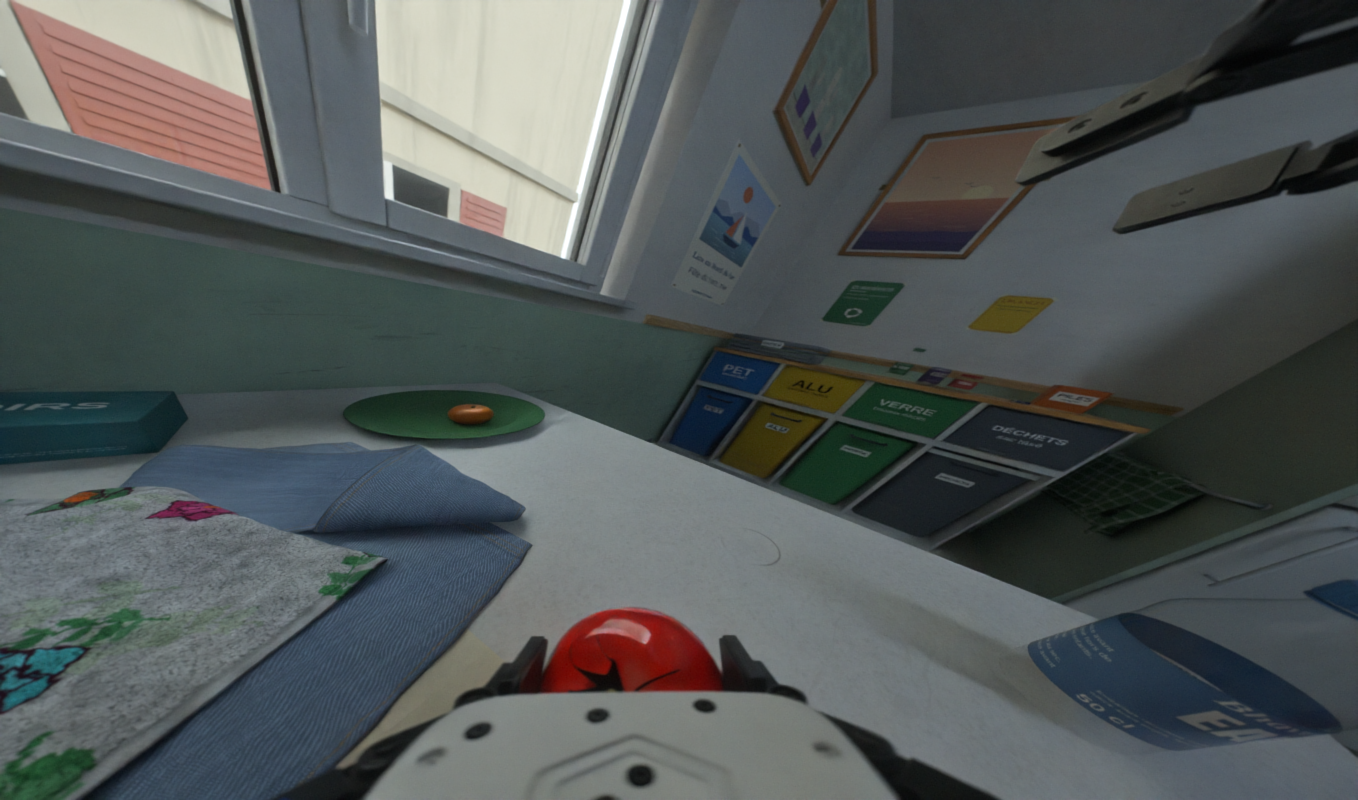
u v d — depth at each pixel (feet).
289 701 0.470
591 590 0.761
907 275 4.348
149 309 1.234
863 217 4.434
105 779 0.368
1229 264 3.053
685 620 0.725
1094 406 3.755
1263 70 0.294
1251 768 0.619
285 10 1.120
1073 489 3.525
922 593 0.951
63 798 0.346
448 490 0.902
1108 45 2.784
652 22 1.828
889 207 4.238
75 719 0.403
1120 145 0.380
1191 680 0.524
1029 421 3.229
